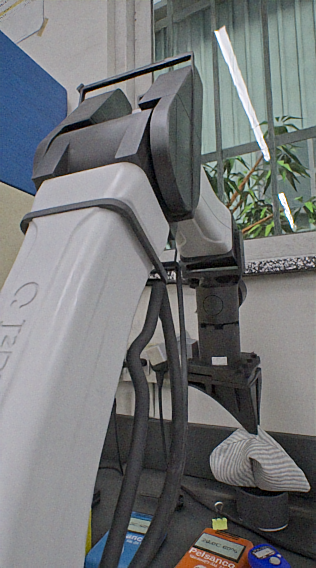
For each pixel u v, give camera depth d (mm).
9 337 123
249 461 417
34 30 912
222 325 438
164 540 410
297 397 540
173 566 365
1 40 641
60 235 150
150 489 543
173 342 189
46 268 139
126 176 162
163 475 595
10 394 110
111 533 128
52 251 145
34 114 706
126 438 652
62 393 117
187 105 209
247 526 428
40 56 894
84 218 152
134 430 150
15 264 153
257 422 456
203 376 455
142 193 167
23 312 129
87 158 190
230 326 436
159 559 377
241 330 590
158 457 619
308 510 471
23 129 677
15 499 94
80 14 839
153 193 180
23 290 136
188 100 212
